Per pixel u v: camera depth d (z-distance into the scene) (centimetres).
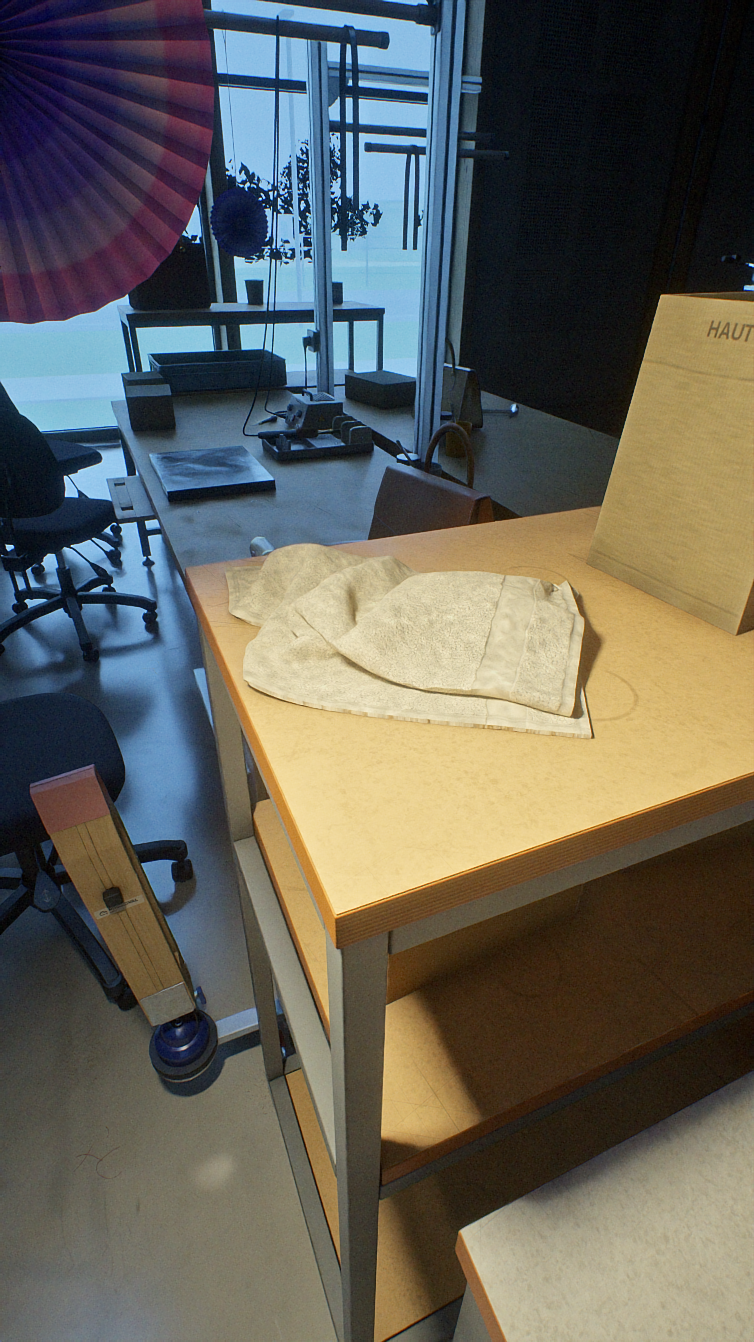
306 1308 101.3
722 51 541.8
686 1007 62.9
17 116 53.2
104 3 52.1
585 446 235.8
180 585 311.0
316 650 49.6
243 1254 106.6
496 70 492.7
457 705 46.3
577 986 64.5
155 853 160.9
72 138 54.8
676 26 525.1
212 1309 101.1
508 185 536.4
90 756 132.9
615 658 52.5
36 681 242.7
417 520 131.1
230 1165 116.8
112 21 52.8
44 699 148.0
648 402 57.7
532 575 65.4
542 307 599.7
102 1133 120.7
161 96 56.6
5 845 116.2
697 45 538.3
